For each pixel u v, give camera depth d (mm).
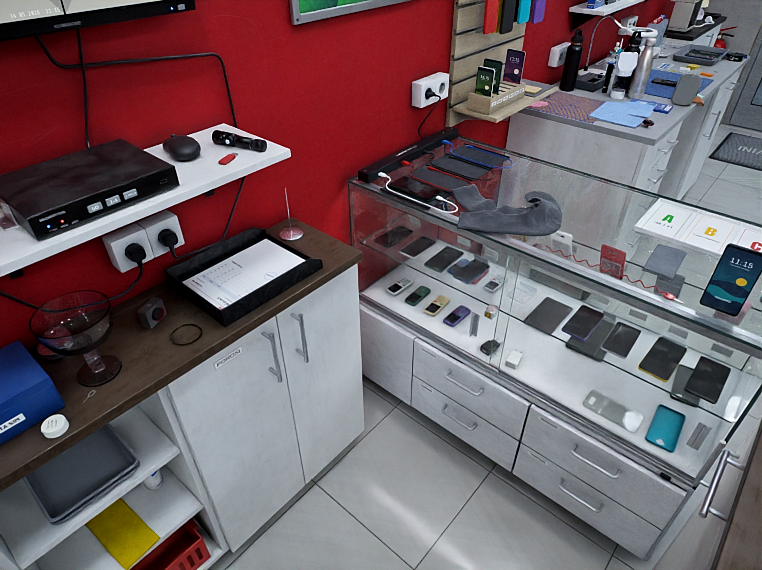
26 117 945
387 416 2071
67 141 1013
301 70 1379
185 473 1355
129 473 1169
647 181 2327
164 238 1191
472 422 1792
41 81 940
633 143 2099
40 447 919
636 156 2115
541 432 1577
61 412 981
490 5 1734
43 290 1093
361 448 1952
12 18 800
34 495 1113
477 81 1883
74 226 862
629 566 1609
